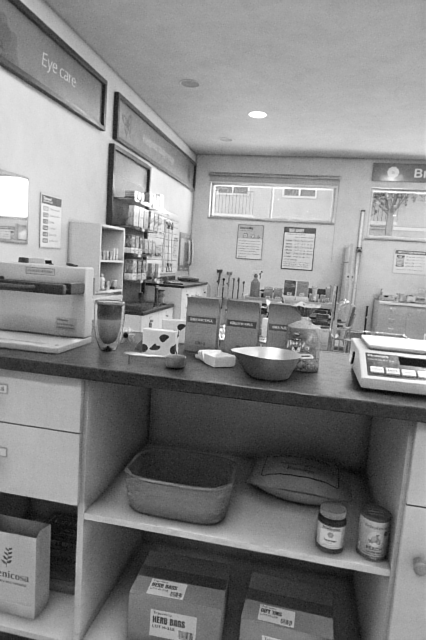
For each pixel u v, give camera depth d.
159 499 1.249
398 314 7.236
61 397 1.218
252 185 8.104
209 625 1.280
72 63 3.903
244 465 1.631
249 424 1.690
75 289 1.355
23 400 1.242
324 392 1.088
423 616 1.091
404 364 1.155
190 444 1.746
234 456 1.700
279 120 5.939
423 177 7.447
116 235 4.611
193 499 1.228
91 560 1.348
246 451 1.704
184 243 7.896
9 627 1.361
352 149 7.111
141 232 5.849
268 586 1.388
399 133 6.132
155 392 1.750
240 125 6.274
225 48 4.037
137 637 1.322
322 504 1.187
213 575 1.404
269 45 3.925
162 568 1.419
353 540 1.224
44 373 1.197
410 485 1.063
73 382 1.206
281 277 8.095
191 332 1.453
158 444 1.761
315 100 5.139
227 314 1.427
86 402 1.226
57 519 1.833
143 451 1.422
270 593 1.359
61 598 1.488
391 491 1.188
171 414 1.747
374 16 3.366
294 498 1.365
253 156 7.957
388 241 7.677
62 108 3.856
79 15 3.648
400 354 1.194
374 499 1.407
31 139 3.484
